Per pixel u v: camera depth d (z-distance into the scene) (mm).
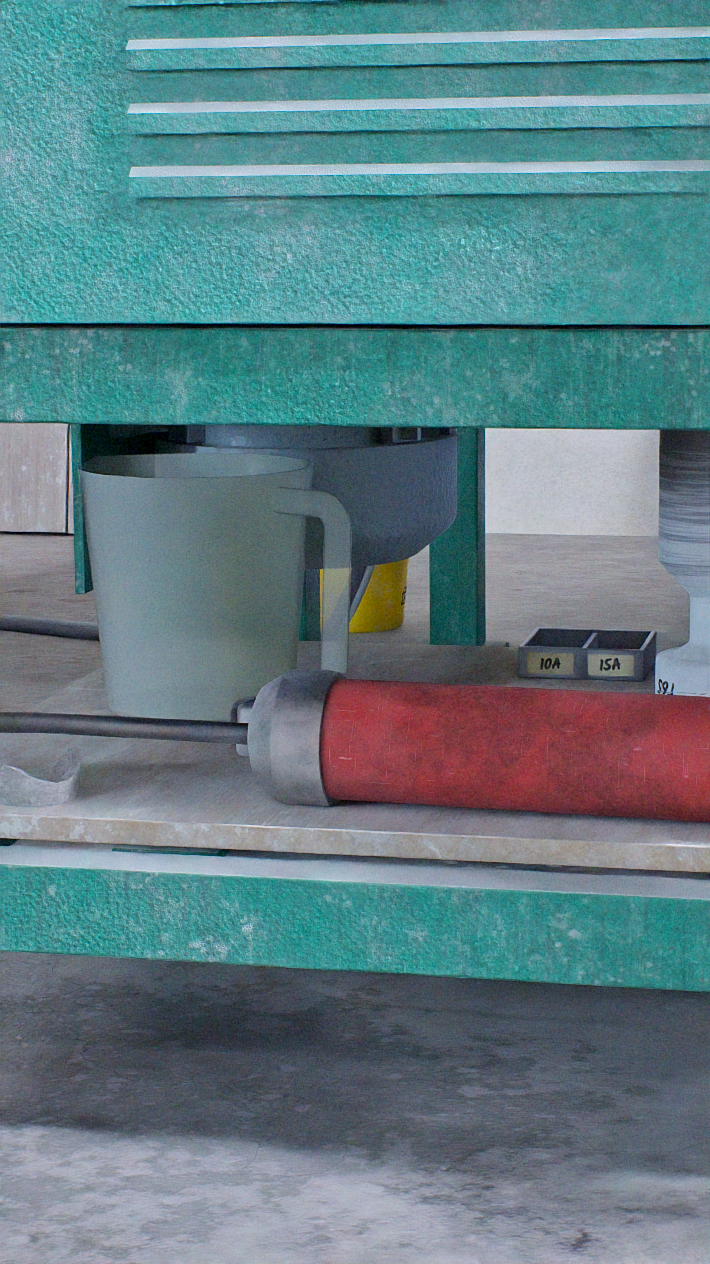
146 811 1149
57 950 1111
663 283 1000
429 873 1087
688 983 1052
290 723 1129
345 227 1023
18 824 1147
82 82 1037
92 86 1037
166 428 1454
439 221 1015
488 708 1116
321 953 1085
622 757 1094
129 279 1047
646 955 1054
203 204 1035
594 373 1019
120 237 1044
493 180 1003
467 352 1029
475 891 1065
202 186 1029
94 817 1139
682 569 1311
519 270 1011
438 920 1071
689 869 1083
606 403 1020
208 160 1031
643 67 988
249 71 1021
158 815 1142
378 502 1419
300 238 1028
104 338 1061
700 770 1086
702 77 983
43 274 1054
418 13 1003
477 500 2259
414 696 1128
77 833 1141
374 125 1010
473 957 1070
